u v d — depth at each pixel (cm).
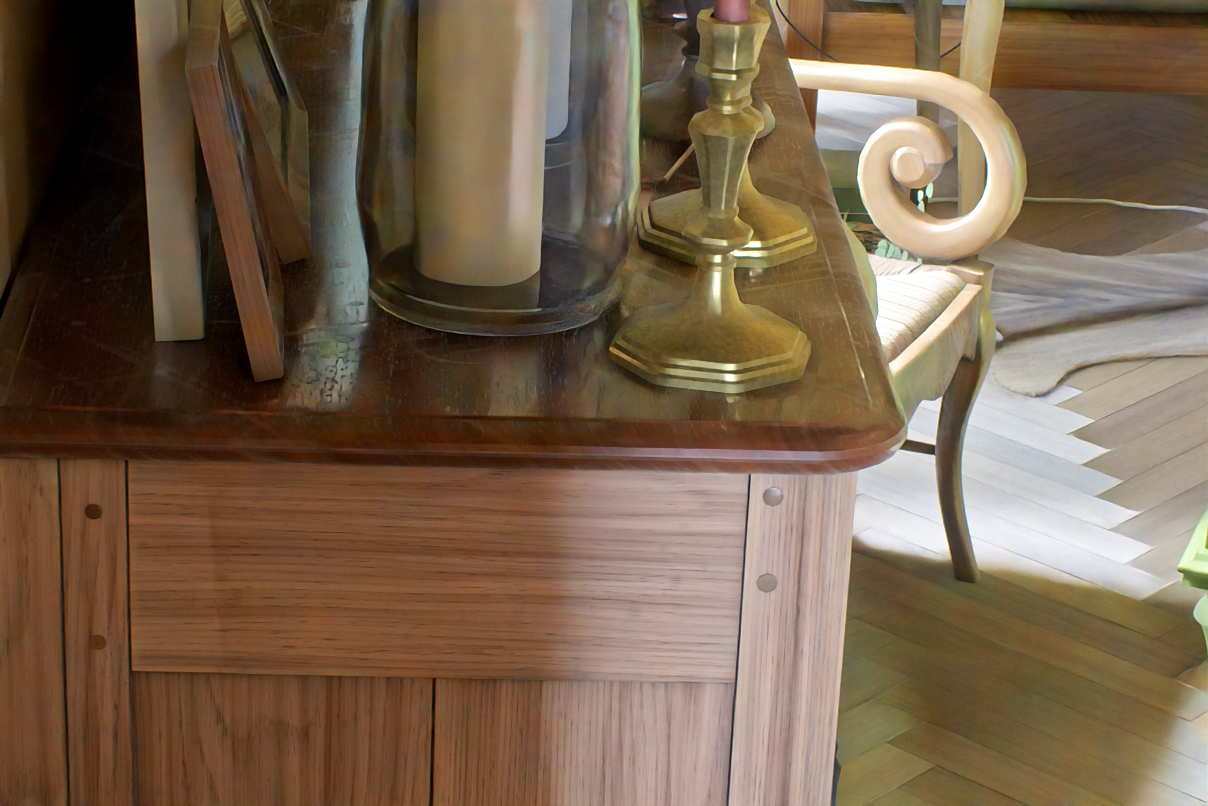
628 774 200.6
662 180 229.0
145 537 192.3
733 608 195.7
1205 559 394.4
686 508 193.0
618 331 201.0
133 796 199.5
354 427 187.9
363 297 206.4
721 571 194.7
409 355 197.5
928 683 395.2
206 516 191.9
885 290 397.2
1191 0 572.4
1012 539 435.3
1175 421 476.3
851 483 194.8
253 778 199.6
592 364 197.4
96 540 192.2
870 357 201.2
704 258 196.9
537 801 201.1
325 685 197.3
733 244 195.1
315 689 197.4
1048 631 409.8
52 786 198.2
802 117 247.5
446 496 192.1
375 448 187.3
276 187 209.1
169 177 193.9
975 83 476.3
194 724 198.0
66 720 196.9
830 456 188.8
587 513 192.9
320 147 234.2
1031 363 492.1
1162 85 571.1
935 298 397.6
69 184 225.2
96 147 232.2
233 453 187.1
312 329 200.8
